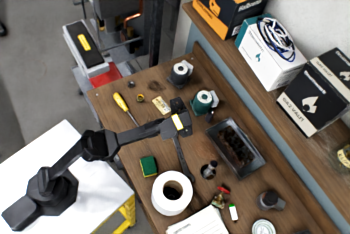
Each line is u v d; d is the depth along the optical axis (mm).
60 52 2584
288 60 858
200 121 1396
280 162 1279
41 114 2282
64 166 970
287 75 895
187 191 1121
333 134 895
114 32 1708
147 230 1969
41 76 2445
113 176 1252
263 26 926
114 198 1209
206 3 1015
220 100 1466
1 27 2520
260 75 949
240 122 1418
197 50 1531
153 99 1424
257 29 916
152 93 1440
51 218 1145
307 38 920
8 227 1113
